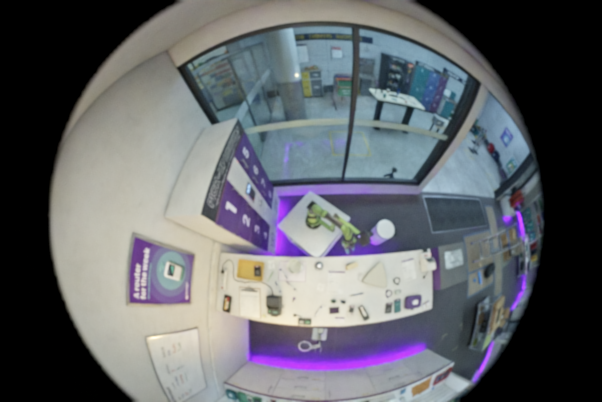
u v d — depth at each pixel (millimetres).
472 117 591
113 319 229
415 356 1130
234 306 1272
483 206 1859
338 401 686
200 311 1046
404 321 1601
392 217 2278
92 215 253
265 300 1268
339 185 2338
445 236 1943
